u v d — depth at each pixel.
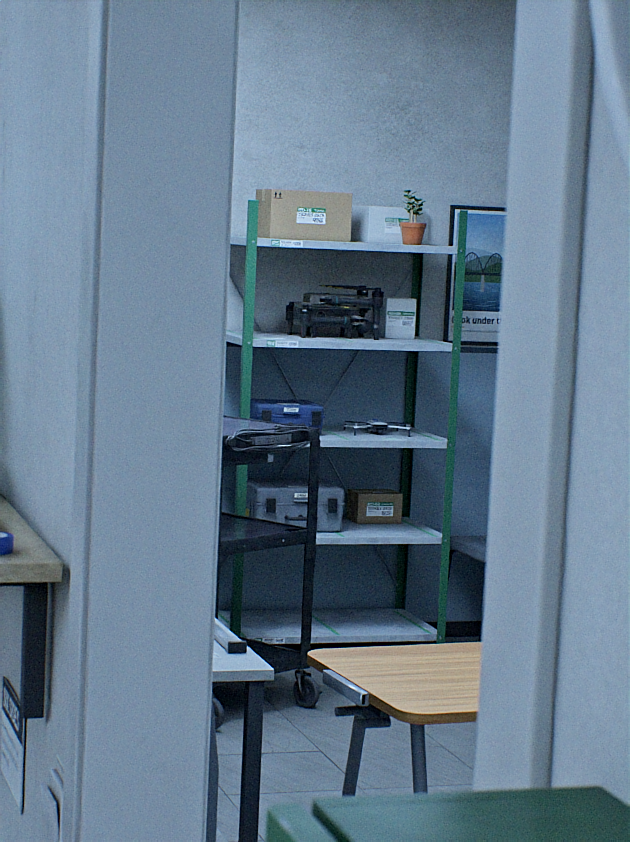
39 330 2.360
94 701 1.999
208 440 2.002
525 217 0.892
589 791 0.825
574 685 0.862
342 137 8.301
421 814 0.782
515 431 0.900
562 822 0.780
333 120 8.281
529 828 0.770
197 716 2.033
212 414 2.000
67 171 2.180
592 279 0.850
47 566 2.109
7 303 2.635
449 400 7.985
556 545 0.872
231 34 1.961
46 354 2.306
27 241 2.465
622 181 0.823
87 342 1.976
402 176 8.398
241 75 8.145
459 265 7.929
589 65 0.850
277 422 7.928
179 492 2.000
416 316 8.469
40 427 2.342
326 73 8.249
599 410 0.842
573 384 0.868
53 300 2.261
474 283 8.538
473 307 8.550
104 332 1.958
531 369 0.883
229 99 1.968
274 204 7.826
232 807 6.052
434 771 6.554
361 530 8.119
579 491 0.860
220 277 1.986
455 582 8.687
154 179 1.955
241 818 4.782
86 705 1.999
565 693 0.872
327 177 8.302
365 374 8.453
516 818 0.782
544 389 0.869
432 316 8.511
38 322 2.369
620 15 0.739
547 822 0.779
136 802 2.025
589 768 0.846
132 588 1.997
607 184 0.837
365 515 8.293
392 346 7.891
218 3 1.953
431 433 8.573
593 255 0.850
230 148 1.986
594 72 0.851
